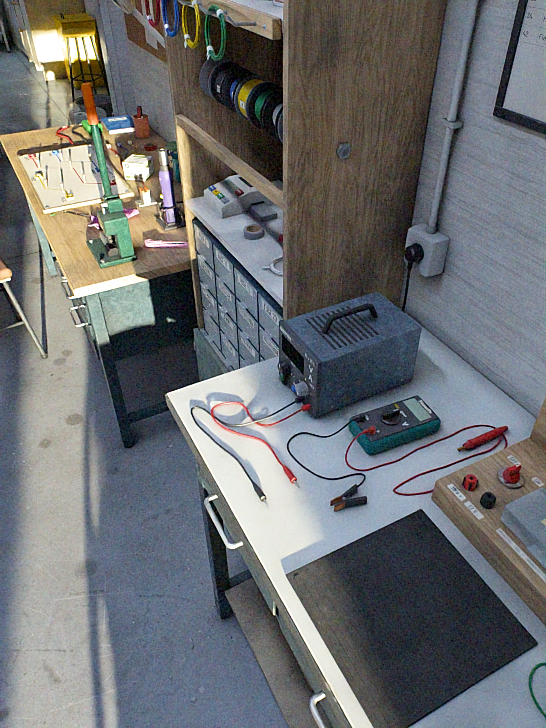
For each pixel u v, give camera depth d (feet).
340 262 4.164
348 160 3.698
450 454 3.515
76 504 6.781
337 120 3.498
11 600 5.890
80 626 5.675
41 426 7.761
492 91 3.302
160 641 5.552
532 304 3.502
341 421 3.737
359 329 3.699
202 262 5.804
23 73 21.997
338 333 3.672
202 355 6.539
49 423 7.803
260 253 4.742
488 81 3.306
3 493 6.917
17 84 20.826
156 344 6.858
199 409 3.835
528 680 2.530
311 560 2.975
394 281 4.545
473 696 2.482
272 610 3.416
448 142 3.625
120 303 6.318
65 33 17.908
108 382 6.686
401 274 4.537
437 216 3.950
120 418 7.078
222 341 6.093
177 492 6.896
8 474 7.138
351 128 3.575
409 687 2.497
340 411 3.808
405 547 3.011
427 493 3.293
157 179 7.826
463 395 3.916
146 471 7.147
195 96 5.055
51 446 7.484
